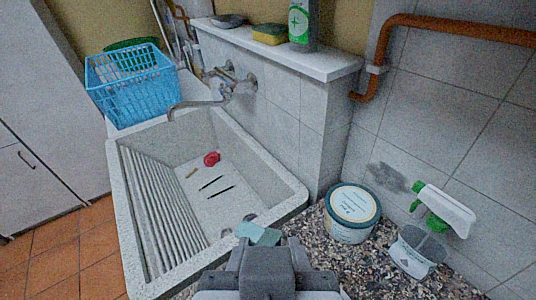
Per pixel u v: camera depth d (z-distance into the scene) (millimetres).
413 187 378
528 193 305
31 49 1142
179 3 1229
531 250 328
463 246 420
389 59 392
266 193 871
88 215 1708
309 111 500
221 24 689
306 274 158
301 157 617
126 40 1662
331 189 536
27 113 1264
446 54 320
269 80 589
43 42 1154
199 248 747
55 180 1526
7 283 1351
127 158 881
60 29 1469
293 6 437
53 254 1484
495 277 392
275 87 578
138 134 962
